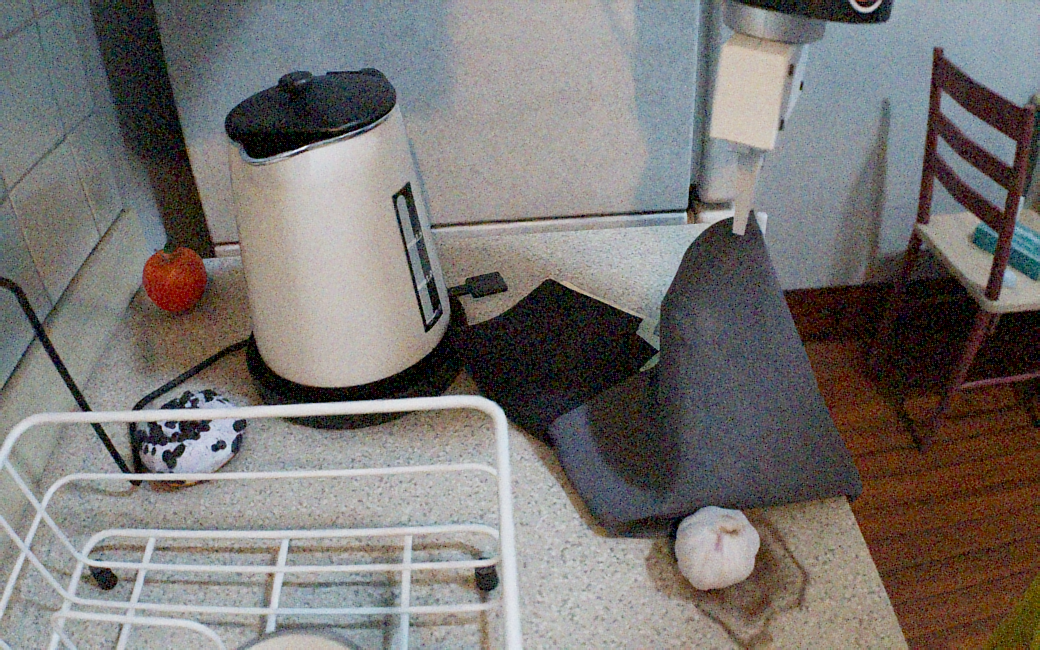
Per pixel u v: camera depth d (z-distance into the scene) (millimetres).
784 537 450
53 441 520
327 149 450
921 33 1536
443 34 676
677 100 731
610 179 778
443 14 664
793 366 446
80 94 603
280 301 499
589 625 408
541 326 608
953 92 1367
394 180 492
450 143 741
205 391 529
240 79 680
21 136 509
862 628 390
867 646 380
